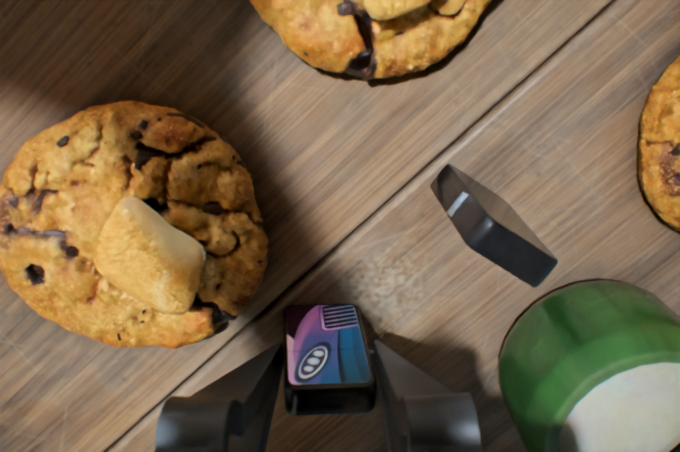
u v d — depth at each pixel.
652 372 0.251
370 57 0.225
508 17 0.238
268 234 0.264
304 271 0.273
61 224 0.234
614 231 0.278
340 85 0.243
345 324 0.264
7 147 0.240
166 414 0.186
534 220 0.273
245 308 0.277
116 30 0.228
